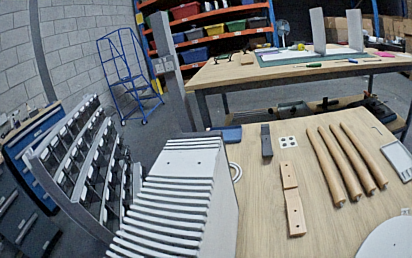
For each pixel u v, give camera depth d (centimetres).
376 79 225.2
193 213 17.8
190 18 316.4
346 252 19.5
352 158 44.8
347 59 86.0
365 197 31.1
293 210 36.9
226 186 30.7
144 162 168.4
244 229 37.1
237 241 33.9
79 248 61.3
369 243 17.0
